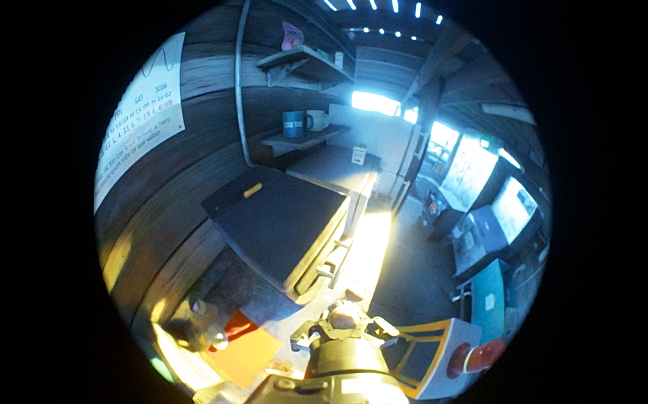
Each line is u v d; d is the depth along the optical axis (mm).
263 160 492
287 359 232
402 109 3054
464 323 204
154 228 147
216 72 140
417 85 762
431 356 447
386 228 677
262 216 211
